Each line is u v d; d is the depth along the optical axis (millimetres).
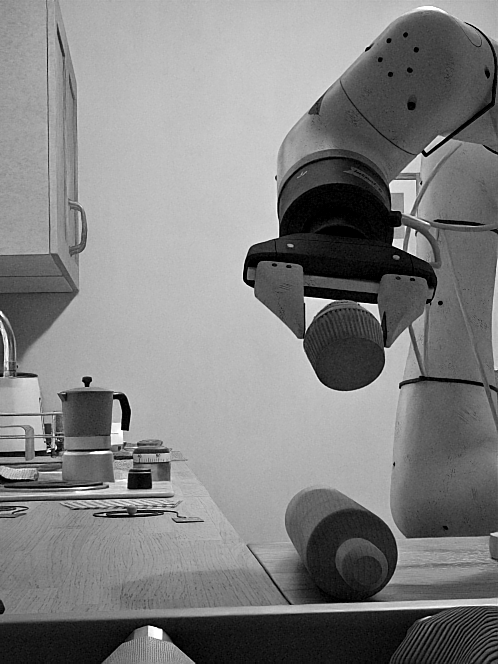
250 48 4108
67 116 3535
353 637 419
